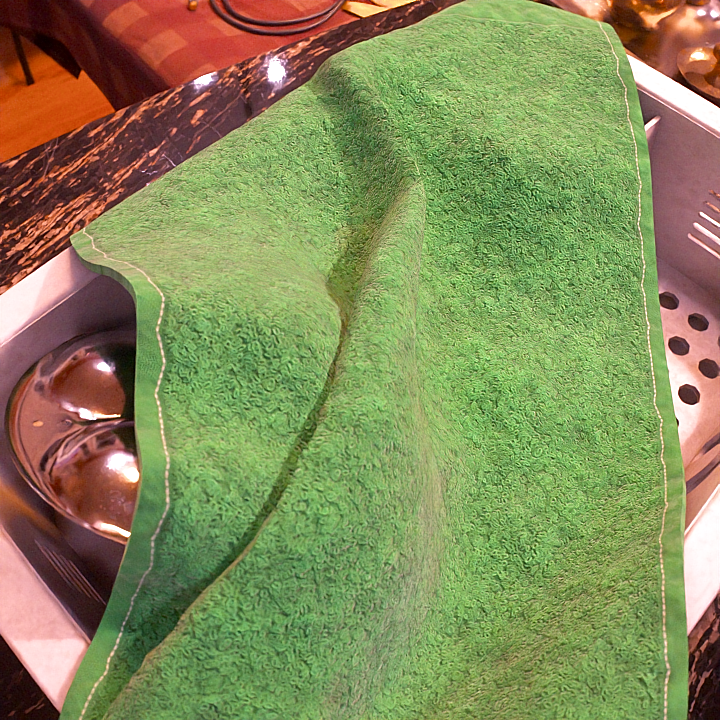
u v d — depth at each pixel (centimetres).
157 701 24.7
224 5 102.2
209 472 26.6
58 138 62.8
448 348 40.3
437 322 41.2
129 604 28.1
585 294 41.8
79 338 39.1
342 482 27.3
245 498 26.9
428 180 44.9
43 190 59.4
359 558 27.6
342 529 27.1
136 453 29.5
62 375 35.0
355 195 42.4
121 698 25.1
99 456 29.2
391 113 45.7
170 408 28.2
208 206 39.4
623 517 33.4
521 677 28.3
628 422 37.7
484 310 41.8
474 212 43.8
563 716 25.6
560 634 29.1
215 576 26.9
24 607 28.9
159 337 28.5
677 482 33.4
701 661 38.5
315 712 26.4
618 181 43.0
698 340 47.9
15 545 30.6
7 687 38.5
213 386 28.9
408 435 30.1
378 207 41.4
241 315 29.6
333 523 26.9
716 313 49.0
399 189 40.3
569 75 47.0
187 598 27.6
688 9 73.4
